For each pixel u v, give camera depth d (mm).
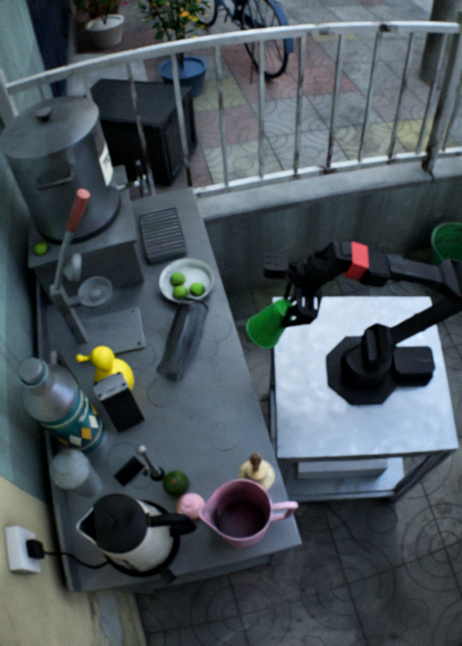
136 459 1119
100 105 2498
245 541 904
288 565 1665
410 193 2047
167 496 1105
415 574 1611
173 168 2693
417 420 1258
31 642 711
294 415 1284
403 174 2001
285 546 1034
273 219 1985
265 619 1558
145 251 1495
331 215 2050
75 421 1008
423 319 1125
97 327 1345
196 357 1298
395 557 1654
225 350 1306
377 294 2282
